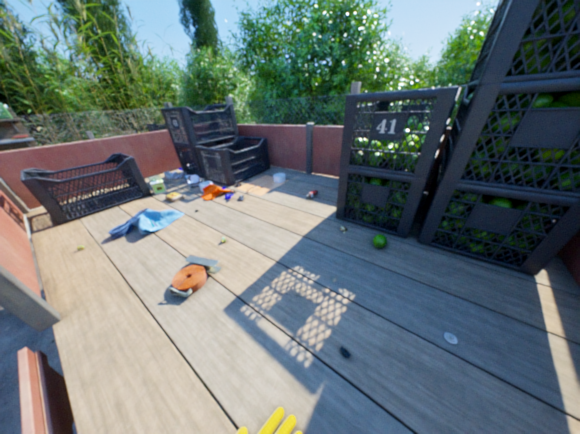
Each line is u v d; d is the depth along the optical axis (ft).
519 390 1.393
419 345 1.669
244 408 1.389
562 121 1.628
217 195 4.636
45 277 2.639
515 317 1.827
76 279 2.573
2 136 10.232
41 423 1.491
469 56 12.391
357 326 1.834
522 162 1.850
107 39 18.538
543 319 1.799
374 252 2.683
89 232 3.757
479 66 2.420
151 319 2.018
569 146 1.665
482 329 1.752
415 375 1.494
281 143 5.890
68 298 2.314
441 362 1.557
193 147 5.366
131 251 3.016
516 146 1.825
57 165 4.708
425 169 2.325
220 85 24.247
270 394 1.446
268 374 1.552
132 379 1.579
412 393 1.407
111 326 1.979
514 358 1.555
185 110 4.949
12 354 4.026
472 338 1.694
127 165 4.430
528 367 1.501
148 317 2.040
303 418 1.328
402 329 1.789
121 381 1.572
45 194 3.600
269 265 2.585
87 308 2.179
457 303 1.976
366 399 1.392
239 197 4.405
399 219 2.800
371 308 1.981
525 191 1.927
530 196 1.922
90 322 2.031
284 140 5.772
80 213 4.054
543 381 1.427
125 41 20.592
